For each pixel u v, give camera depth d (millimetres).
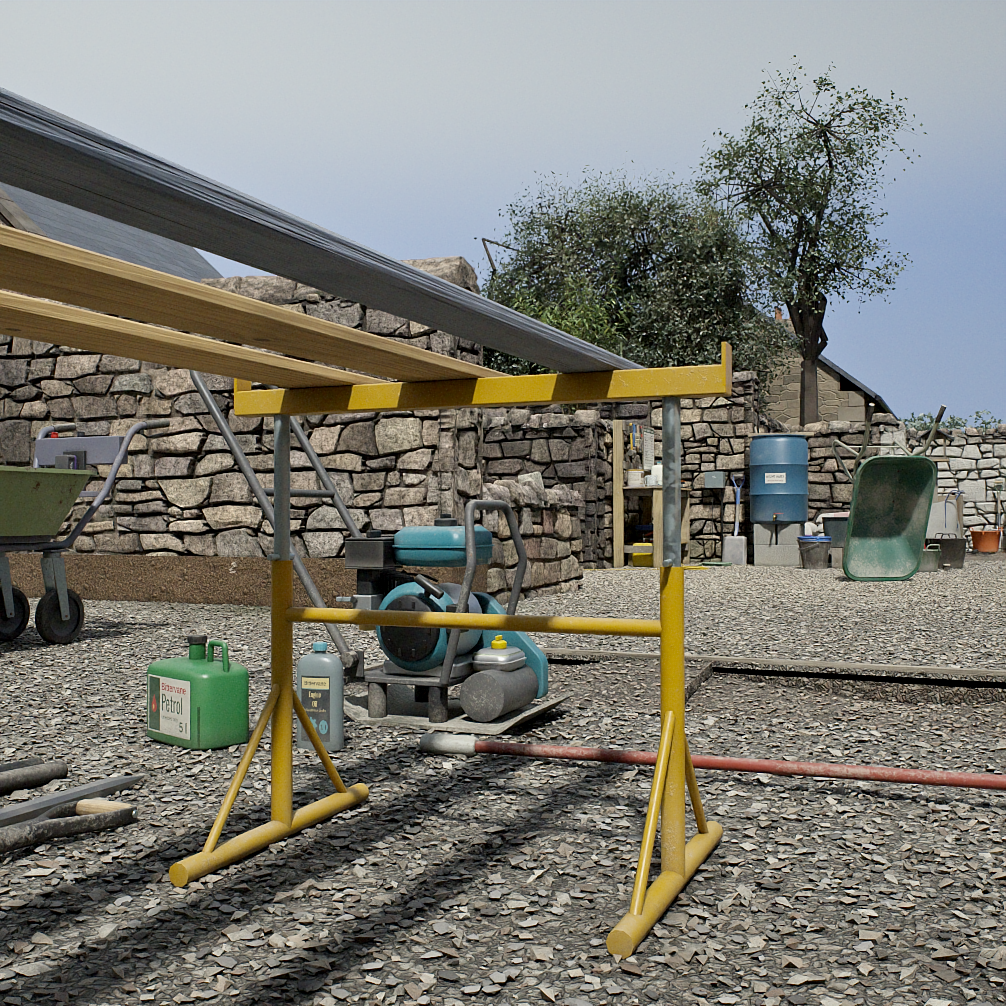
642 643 4411
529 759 2341
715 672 3900
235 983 1226
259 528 6429
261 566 6341
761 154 14730
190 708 2434
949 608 6020
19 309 1097
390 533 6059
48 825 1724
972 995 1175
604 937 1352
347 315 6155
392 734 2601
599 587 7838
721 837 1735
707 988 1207
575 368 1519
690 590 7488
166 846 1711
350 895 1505
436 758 2352
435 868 1618
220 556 6486
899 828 1823
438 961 1283
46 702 3053
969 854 1663
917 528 8509
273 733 1755
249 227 779
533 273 13852
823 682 3755
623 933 1283
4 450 7176
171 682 2483
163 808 1926
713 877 1569
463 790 2080
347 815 1887
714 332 12618
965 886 1540
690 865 1547
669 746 1474
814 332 14990
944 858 1658
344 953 1308
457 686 3431
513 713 2815
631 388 1527
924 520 8443
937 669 3615
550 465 10701
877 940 1329
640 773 2208
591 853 1686
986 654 4074
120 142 659
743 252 12468
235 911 1422
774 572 9931
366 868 1620
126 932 1373
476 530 2806
